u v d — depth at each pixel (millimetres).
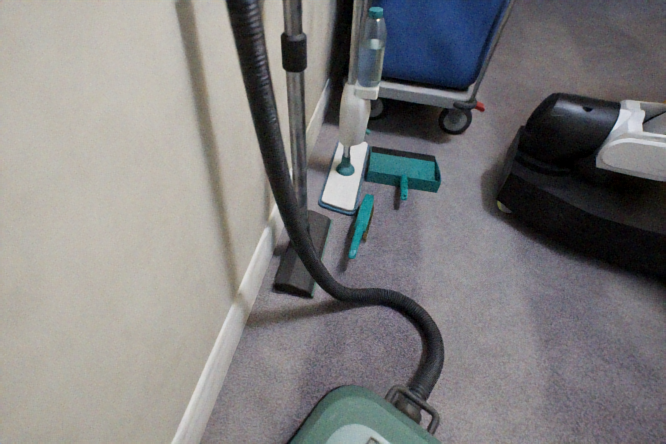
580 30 2424
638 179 1155
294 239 713
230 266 760
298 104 741
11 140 250
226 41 533
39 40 258
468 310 1006
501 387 875
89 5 291
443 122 1539
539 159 1154
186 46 432
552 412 848
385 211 1238
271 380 846
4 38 240
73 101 290
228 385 832
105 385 411
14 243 266
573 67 2078
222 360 793
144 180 402
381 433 591
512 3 1131
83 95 298
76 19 282
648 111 1114
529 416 837
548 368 915
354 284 1034
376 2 1226
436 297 1026
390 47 1301
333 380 856
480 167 1434
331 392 661
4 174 250
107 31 311
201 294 634
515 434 810
